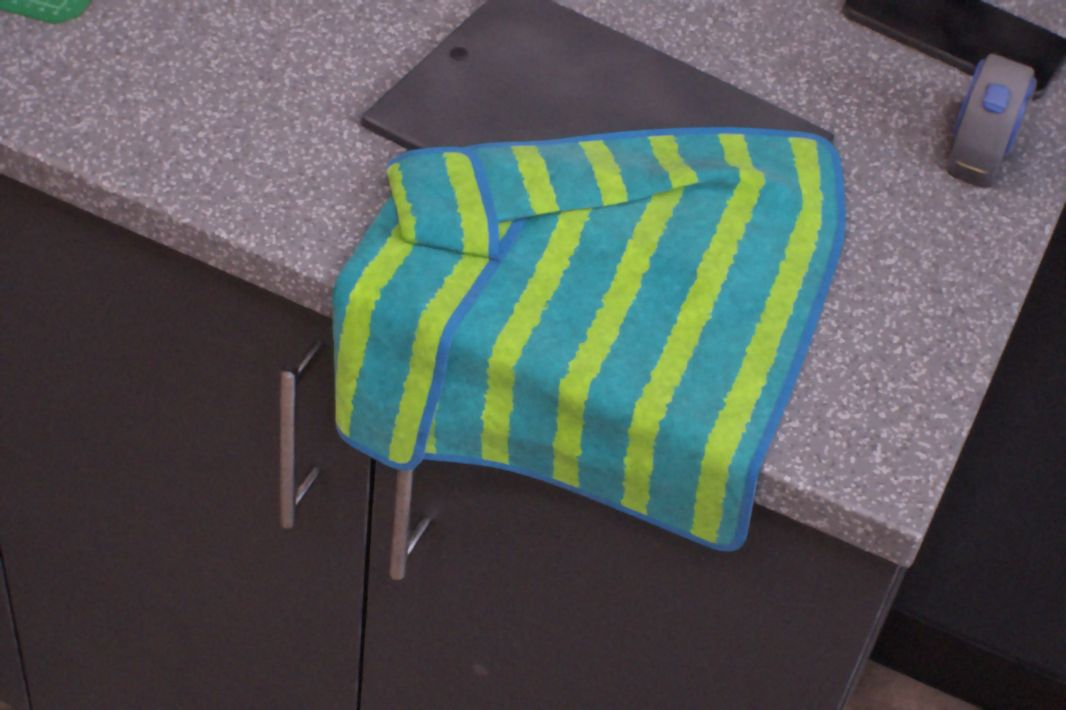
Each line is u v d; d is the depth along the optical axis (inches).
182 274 48.91
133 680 65.71
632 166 47.25
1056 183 49.62
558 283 45.43
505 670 54.63
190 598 59.99
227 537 56.52
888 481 42.66
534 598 51.58
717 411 43.34
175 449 54.58
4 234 51.28
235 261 45.92
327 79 49.42
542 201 46.22
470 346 44.05
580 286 45.43
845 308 45.95
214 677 62.84
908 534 41.86
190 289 49.19
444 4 51.81
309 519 53.89
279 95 48.86
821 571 45.56
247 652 60.68
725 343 44.71
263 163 47.22
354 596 55.56
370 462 50.80
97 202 46.79
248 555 56.67
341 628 57.10
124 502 57.86
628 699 52.85
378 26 50.96
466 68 49.66
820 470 42.68
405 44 50.59
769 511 44.95
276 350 49.29
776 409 43.57
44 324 53.32
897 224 48.00
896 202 48.52
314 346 48.05
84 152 46.89
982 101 47.90
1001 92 47.68
